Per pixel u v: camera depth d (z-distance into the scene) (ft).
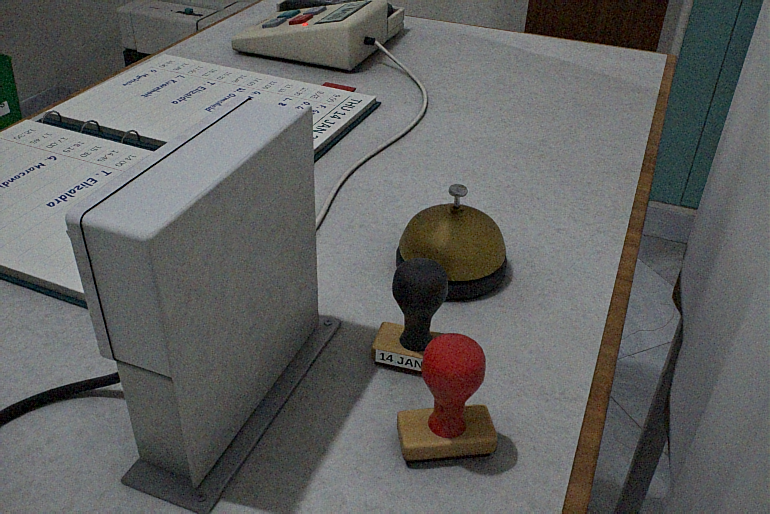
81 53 9.263
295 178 1.355
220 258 1.164
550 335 1.666
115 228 1.010
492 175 2.286
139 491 1.288
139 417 1.253
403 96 2.783
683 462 1.811
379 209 2.097
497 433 1.422
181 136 1.231
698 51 6.545
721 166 2.462
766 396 1.328
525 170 2.320
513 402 1.491
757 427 1.291
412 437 1.330
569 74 3.027
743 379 1.456
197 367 1.178
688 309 2.666
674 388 2.249
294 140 1.313
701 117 6.838
